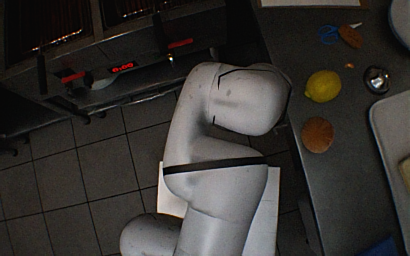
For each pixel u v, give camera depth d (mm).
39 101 1279
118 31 913
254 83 383
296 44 878
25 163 1807
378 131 825
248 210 382
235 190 375
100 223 1734
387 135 825
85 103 1413
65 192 1769
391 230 792
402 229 770
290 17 890
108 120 1810
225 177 377
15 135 1593
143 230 471
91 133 1806
